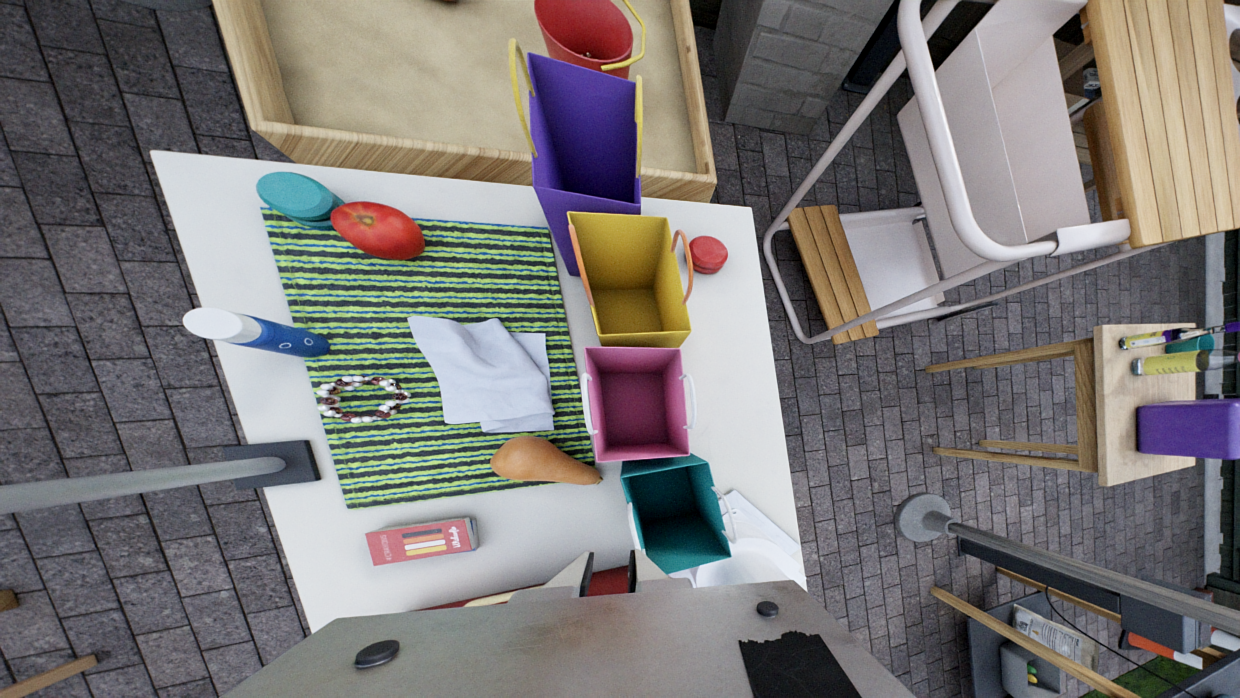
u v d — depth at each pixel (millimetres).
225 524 860
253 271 335
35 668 781
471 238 383
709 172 579
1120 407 936
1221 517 2280
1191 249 2064
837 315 1182
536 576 429
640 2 575
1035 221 730
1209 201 671
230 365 334
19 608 767
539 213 405
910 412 1496
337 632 72
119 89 765
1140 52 579
